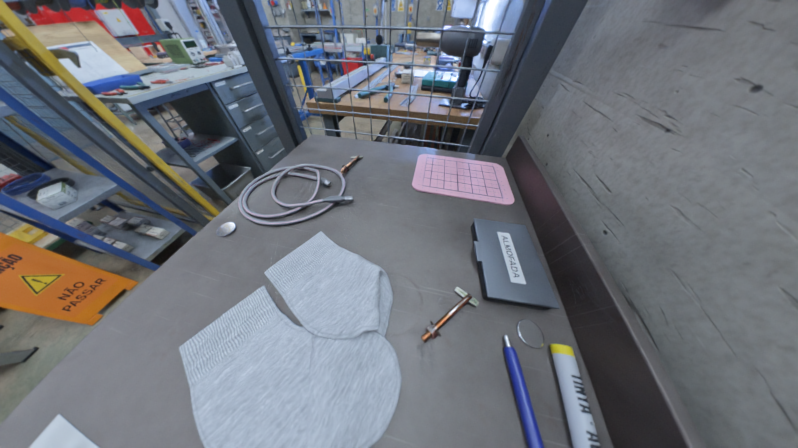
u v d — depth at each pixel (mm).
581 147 248
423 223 252
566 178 266
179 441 116
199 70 1212
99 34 969
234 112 1297
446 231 243
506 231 224
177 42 1246
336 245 223
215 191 1300
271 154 1703
